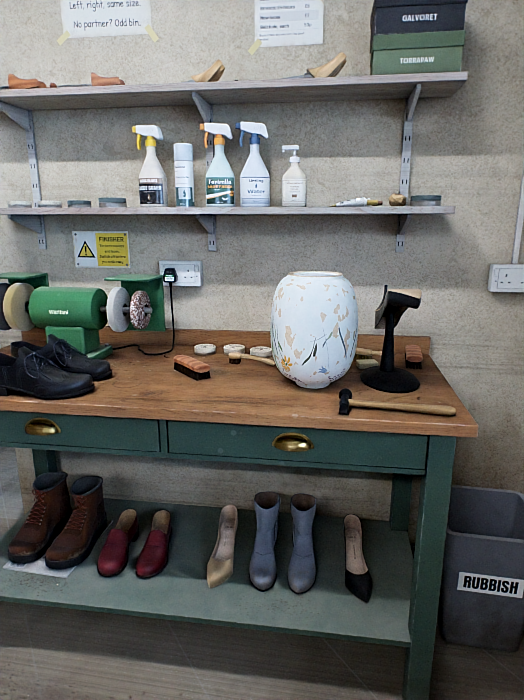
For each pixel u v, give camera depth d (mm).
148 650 1558
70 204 1569
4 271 1835
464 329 1654
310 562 1524
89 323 1505
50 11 1585
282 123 1572
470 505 1714
